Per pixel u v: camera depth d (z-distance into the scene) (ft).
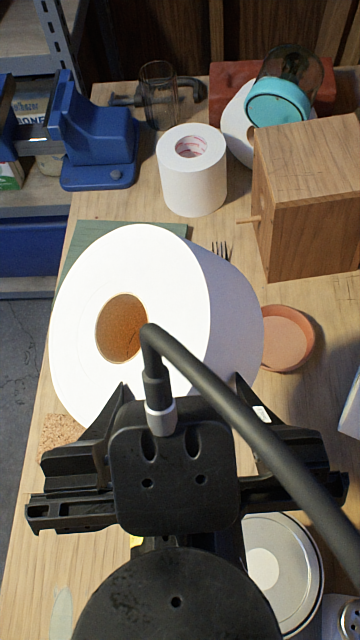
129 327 1.295
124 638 0.474
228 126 2.604
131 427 0.596
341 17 4.116
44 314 5.958
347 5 4.033
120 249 1.196
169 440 0.599
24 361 5.665
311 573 1.396
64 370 1.239
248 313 1.147
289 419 2.043
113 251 1.209
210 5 4.426
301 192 1.913
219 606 0.488
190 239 2.560
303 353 2.169
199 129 2.494
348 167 1.954
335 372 2.125
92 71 5.084
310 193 1.907
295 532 1.452
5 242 5.196
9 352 5.743
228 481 0.612
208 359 1.015
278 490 0.886
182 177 2.393
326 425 2.016
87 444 0.887
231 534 0.773
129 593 0.505
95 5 4.384
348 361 2.144
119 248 1.199
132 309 1.267
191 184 2.425
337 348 2.179
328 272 2.352
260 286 2.377
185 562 0.524
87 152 2.744
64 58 3.253
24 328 5.887
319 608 1.706
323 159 1.989
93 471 0.893
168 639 0.470
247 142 2.618
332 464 1.938
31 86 3.987
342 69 3.118
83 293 1.247
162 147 2.455
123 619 0.487
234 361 1.093
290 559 1.424
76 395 1.199
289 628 1.337
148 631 0.477
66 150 2.741
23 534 1.863
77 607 1.726
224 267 1.164
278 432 0.866
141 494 0.617
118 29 4.934
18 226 4.935
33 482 2.015
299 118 2.115
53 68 3.325
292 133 2.079
